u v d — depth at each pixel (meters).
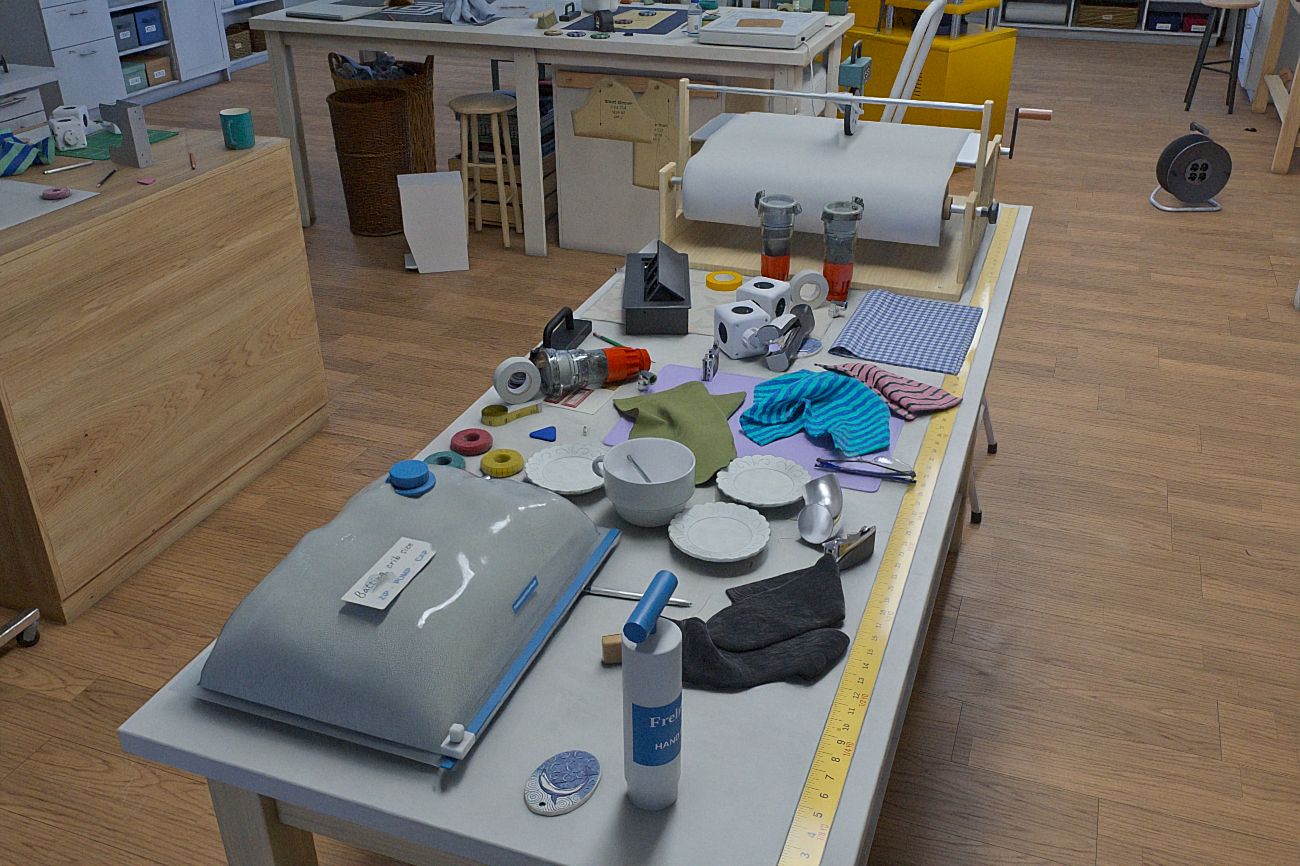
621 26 4.698
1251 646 2.706
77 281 2.658
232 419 3.247
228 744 1.187
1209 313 4.423
